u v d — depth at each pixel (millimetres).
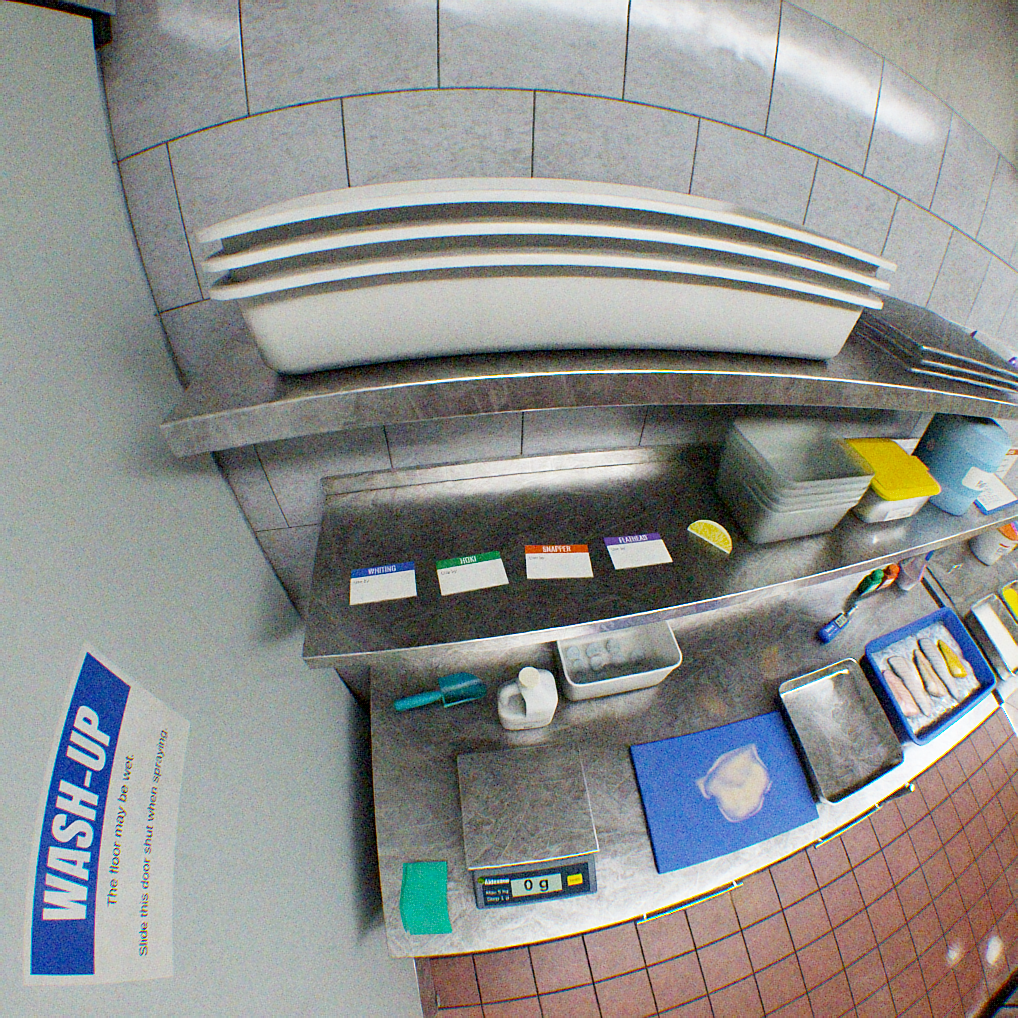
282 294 215
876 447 665
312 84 281
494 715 913
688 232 226
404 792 784
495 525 620
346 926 577
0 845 105
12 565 176
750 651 1014
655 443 720
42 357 200
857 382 310
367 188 356
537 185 383
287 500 667
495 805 710
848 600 1115
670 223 221
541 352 291
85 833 178
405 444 638
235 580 529
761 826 698
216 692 429
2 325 155
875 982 785
